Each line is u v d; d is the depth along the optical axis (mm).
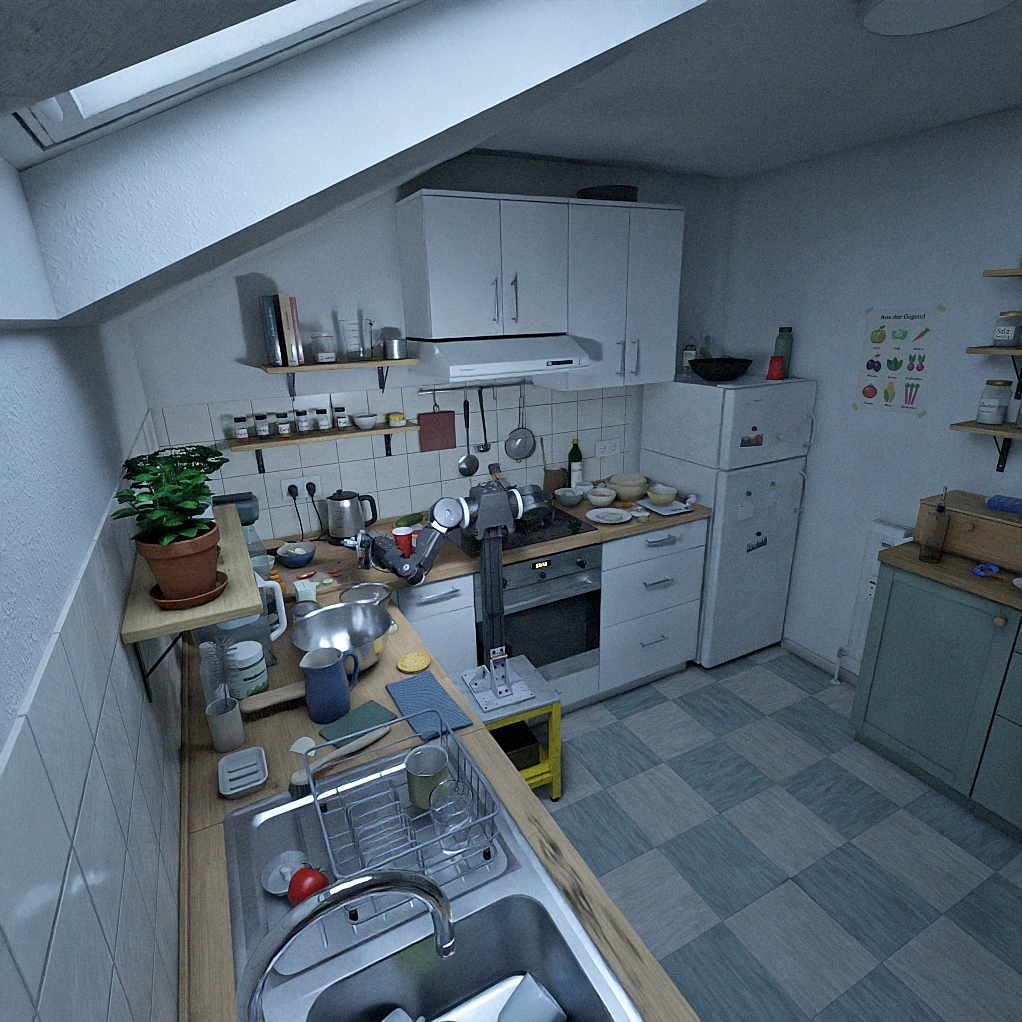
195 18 182
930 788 2297
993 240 2123
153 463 1231
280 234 1485
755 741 2570
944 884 1920
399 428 2407
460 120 973
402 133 939
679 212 2551
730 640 3034
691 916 1843
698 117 2014
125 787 749
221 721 1256
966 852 2028
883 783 2327
